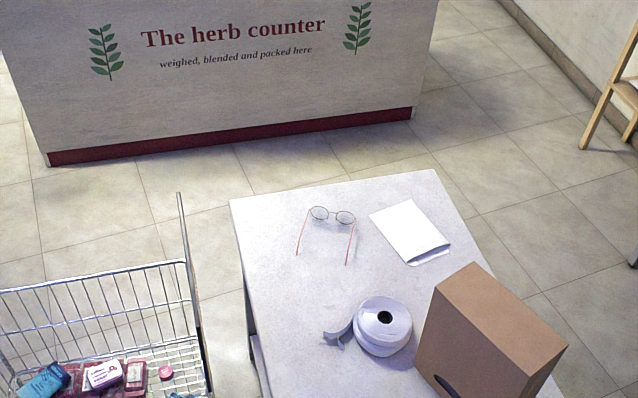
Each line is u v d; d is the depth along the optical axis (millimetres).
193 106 2698
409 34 2736
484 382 1100
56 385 1466
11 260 2372
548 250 2568
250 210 1591
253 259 1478
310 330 1349
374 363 1301
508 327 1051
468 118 3174
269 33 2540
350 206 1622
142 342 2156
